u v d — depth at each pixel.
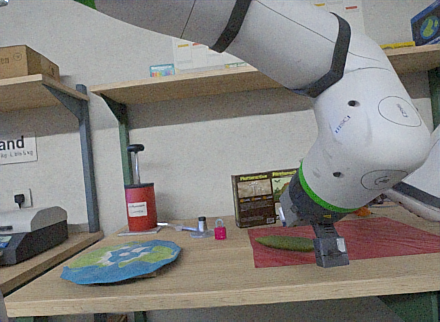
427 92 1.036
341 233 0.678
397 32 1.046
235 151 1.088
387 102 0.249
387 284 0.419
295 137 1.072
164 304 0.445
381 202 0.683
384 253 0.518
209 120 1.097
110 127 1.127
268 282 0.452
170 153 1.107
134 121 1.119
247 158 1.085
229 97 1.092
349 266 0.480
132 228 0.919
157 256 0.569
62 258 0.834
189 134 1.102
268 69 0.315
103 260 0.577
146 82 0.870
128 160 1.077
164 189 1.108
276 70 0.311
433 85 1.005
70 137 1.139
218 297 0.439
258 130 1.082
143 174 1.115
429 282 0.415
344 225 0.751
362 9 1.056
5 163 1.153
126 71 1.124
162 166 1.109
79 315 1.130
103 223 1.125
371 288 0.421
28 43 1.157
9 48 0.887
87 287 0.501
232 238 0.743
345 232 0.683
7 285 0.623
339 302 1.053
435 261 0.460
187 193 1.101
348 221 0.790
